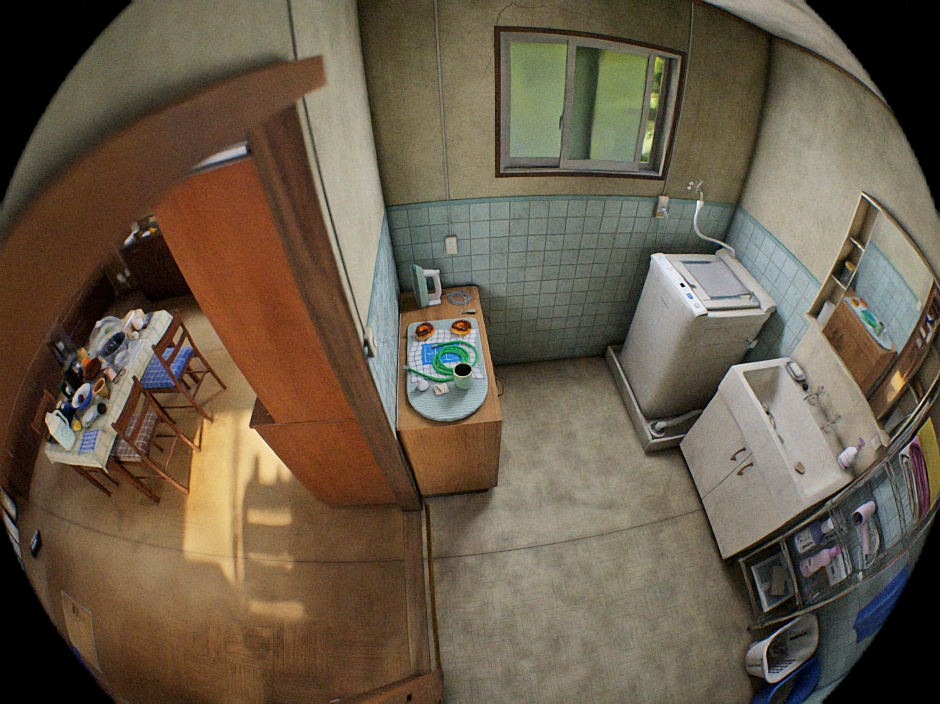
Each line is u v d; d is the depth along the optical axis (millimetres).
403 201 1772
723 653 1318
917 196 480
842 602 937
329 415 1380
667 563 1740
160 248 3112
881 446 936
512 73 1386
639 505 1993
